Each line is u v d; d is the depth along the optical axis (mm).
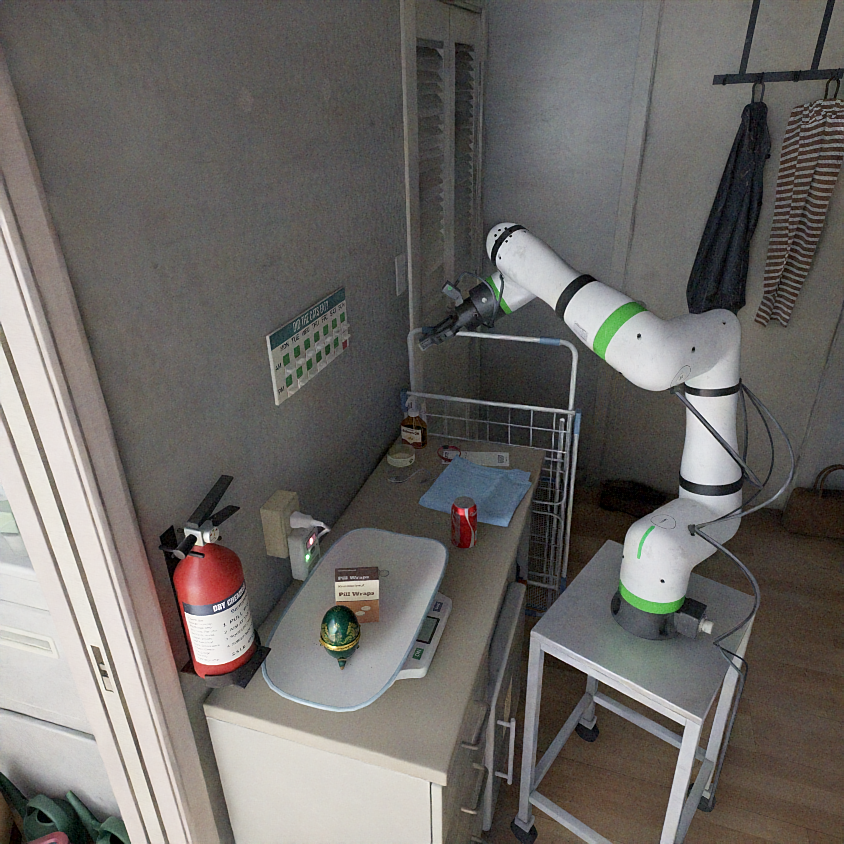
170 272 999
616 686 1333
